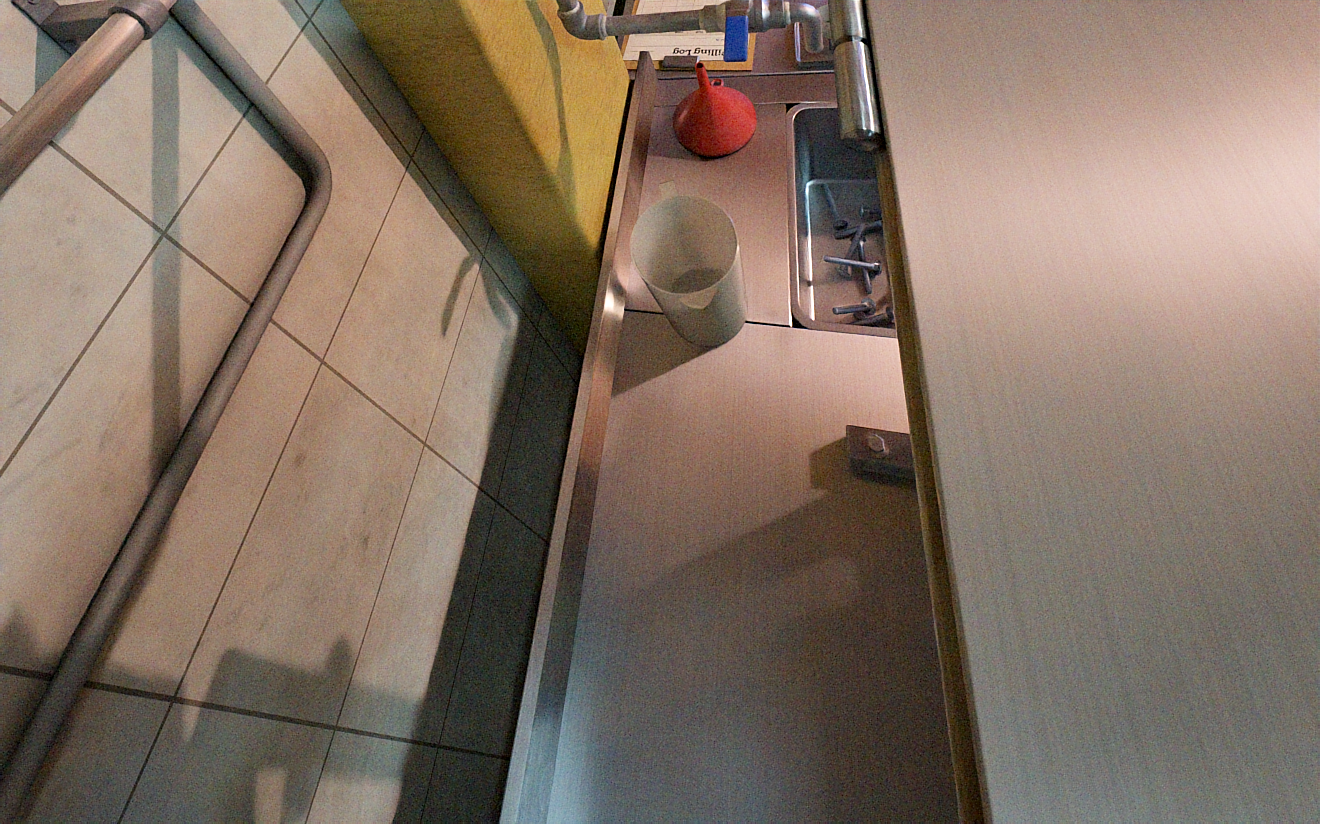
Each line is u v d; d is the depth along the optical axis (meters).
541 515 0.902
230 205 0.488
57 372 0.374
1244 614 0.073
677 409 0.733
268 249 0.516
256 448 0.491
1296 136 0.106
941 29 0.143
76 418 0.381
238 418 0.479
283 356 0.521
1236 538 0.078
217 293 0.472
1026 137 0.120
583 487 0.668
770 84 1.014
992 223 0.111
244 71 0.486
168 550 0.424
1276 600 0.073
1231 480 0.081
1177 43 0.124
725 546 0.635
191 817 0.423
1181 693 0.071
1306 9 0.120
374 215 0.635
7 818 0.320
